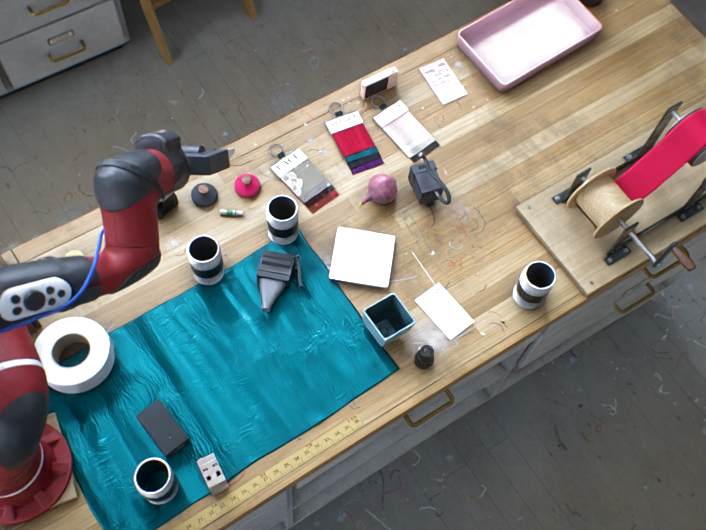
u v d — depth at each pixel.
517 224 2.171
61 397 1.939
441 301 2.076
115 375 1.964
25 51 3.106
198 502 1.863
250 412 1.944
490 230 2.160
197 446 1.909
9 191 3.172
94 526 1.836
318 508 2.662
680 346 3.059
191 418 1.933
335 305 2.058
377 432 1.977
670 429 2.938
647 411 2.959
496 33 2.400
